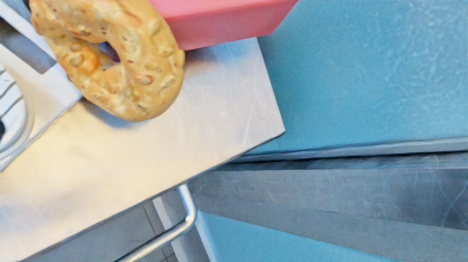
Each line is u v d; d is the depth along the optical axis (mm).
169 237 258
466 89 2958
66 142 196
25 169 180
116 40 138
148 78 146
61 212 191
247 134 303
